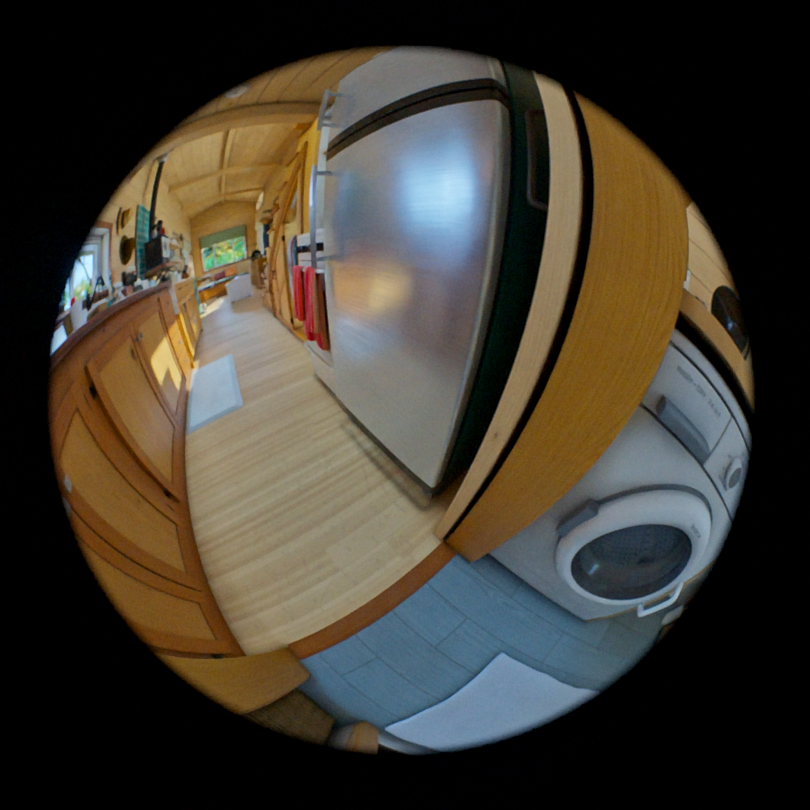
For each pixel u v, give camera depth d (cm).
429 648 37.5
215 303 389.9
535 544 44.3
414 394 55.5
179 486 59.6
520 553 50.0
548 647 27.9
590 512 27.2
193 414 106.0
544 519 40.1
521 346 25.4
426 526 74.3
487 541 49.8
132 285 67.1
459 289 34.1
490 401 61.9
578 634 27.0
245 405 118.8
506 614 44.5
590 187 12.8
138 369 48.8
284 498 77.8
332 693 19.0
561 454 27.0
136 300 43.3
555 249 16.4
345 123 25.3
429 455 61.7
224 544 55.6
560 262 16.8
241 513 68.2
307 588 51.6
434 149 20.9
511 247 29.7
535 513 34.3
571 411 24.0
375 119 21.0
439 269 34.9
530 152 11.9
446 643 38.6
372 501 81.5
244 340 195.8
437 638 40.4
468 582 56.4
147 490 34.3
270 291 222.0
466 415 54.1
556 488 29.2
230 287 332.6
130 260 56.1
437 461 60.1
